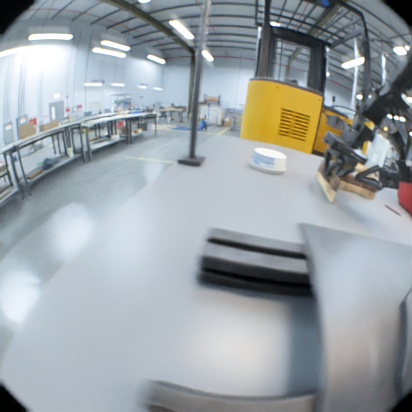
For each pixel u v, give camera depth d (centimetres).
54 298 10.5
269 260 13.5
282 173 43.9
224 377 8.1
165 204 26.5
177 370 8.4
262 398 5.1
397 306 6.9
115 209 161.8
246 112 102.6
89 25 343.7
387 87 12.2
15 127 309.2
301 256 14.4
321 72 126.9
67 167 260.8
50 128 172.0
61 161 235.0
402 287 8.4
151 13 421.4
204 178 36.2
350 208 32.1
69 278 13.0
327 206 31.4
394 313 6.5
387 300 7.9
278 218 26.0
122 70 817.8
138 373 7.6
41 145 469.4
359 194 41.6
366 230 25.0
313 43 109.4
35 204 149.9
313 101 80.3
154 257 17.6
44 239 109.1
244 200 29.7
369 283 10.0
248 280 14.4
